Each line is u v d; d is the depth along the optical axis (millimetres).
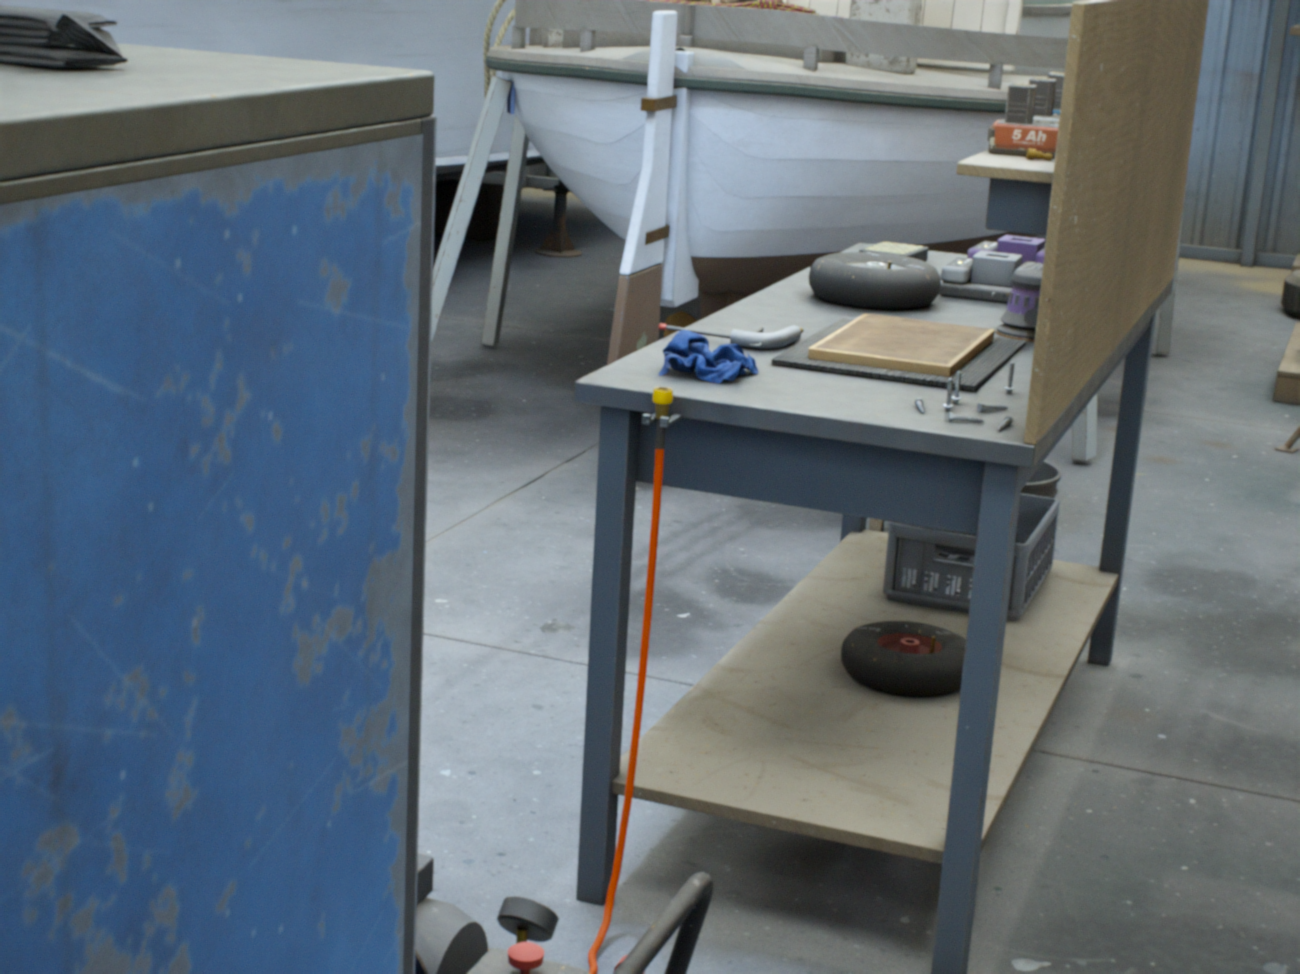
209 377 1119
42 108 969
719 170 5590
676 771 3336
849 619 4122
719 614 4781
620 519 3150
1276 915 3442
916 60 5879
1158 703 4378
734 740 3477
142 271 1043
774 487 3098
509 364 7292
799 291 3962
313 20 7261
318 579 1275
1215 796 3913
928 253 4529
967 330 3509
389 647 1386
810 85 5458
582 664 4420
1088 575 4500
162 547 1100
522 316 8172
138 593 1085
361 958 1419
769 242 5751
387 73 1284
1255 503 6018
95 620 1050
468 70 8189
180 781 1154
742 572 5101
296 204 1180
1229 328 8801
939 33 5624
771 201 5641
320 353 1233
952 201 5981
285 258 1177
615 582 3180
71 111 972
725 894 3403
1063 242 2820
